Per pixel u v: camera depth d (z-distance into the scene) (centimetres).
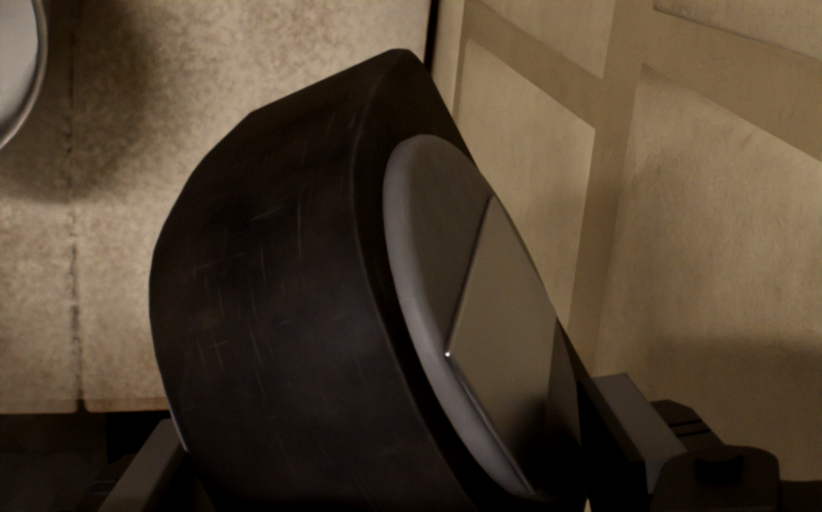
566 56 37.7
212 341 11.0
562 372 15.0
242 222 11.8
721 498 9.2
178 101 42.8
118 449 85.8
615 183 34.1
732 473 9.8
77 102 40.6
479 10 45.8
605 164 34.8
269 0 43.7
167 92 42.4
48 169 40.6
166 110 42.7
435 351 11.1
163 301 11.4
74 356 42.6
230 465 10.8
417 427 10.6
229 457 10.8
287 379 10.8
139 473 10.6
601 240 34.8
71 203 41.3
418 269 11.5
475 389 11.2
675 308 29.8
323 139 12.6
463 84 46.5
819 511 9.7
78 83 40.5
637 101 32.2
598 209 35.1
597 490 13.2
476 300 12.5
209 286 11.3
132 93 41.7
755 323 26.3
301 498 10.7
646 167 31.5
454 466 10.8
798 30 25.7
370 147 12.5
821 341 24.0
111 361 43.6
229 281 11.3
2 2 38.0
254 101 44.4
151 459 11.1
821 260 24.2
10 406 41.6
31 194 40.4
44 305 41.6
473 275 12.9
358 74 14.8
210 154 13.9
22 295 41.0
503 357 12.5
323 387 10.7
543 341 14.5
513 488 11.6
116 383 43.9
